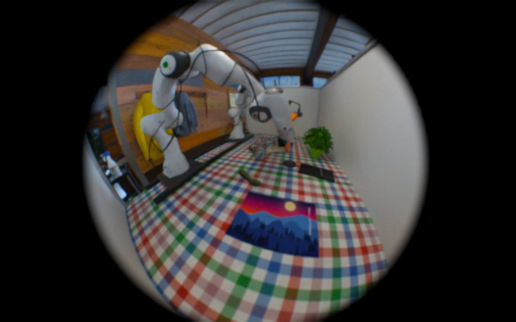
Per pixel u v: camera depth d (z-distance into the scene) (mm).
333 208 277
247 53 1623
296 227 243
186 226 235
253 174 519
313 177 465
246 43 1198
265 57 1838
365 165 285
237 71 240
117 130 326
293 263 148
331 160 634
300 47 1176
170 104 289
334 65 1395
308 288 81
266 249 192
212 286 94
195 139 1448
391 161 136
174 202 319
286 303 59
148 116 250
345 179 415
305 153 765
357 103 309
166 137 356
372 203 198
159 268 84
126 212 183
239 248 196
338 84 465
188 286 76
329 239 182
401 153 92
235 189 416
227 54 1408
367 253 88
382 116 159
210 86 1407
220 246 196
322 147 593
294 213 291
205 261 150
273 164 611
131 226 145
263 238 222
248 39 1061
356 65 197
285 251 182
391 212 96
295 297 69
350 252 120
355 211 233
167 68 129
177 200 332
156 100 223
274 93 265
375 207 176
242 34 889
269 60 2003
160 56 395
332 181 411
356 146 366
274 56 1751
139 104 445
